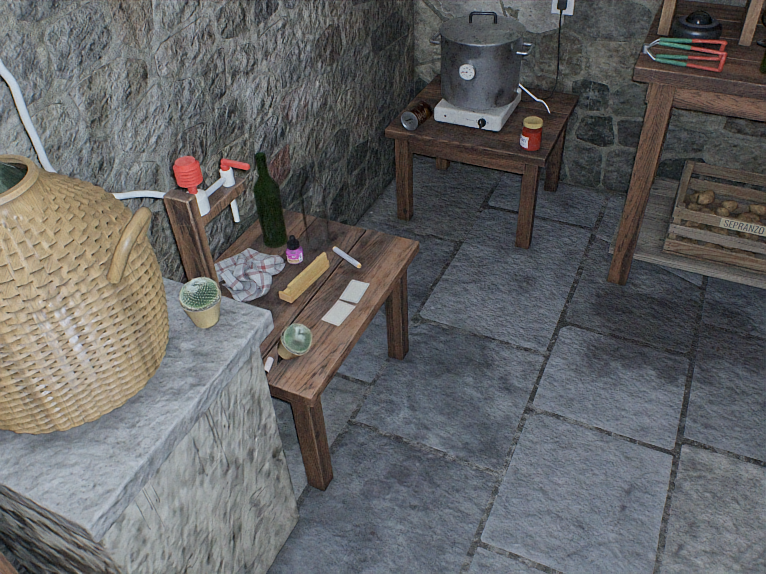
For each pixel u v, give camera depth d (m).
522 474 1.902
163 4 1.537
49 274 0.931
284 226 2.092
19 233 0.925
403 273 1.940
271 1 1.917
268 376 1.621
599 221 2.808
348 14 2.346
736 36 2.085
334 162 2.538
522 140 2.398
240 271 1.803
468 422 2.050
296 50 2.098
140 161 1.607
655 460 1.914
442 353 2.275
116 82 1.469
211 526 1.382
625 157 2.834
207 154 1.834
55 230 0.950
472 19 2.445
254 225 2.104
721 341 2.254
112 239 1.009
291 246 1.909
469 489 1.874
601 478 1.879
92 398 1.051
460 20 2.452
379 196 3.027
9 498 1.169
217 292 1.294
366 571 1.707
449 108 2.538
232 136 1.917
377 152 2.882
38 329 0.930
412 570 1.703
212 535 1.396
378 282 1.868
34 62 1.273
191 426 1.166
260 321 1.302
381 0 2.545
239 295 1.820
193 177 1.250
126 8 1.442
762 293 2.425
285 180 2.248
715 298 2.416
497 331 2.342
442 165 3.161
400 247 1.984
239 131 1.941
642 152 2.141
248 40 1.869
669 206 2.604
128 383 1.092
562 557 1.709
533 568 1.692
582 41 2.618
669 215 2.558
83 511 1.000
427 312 2.432
